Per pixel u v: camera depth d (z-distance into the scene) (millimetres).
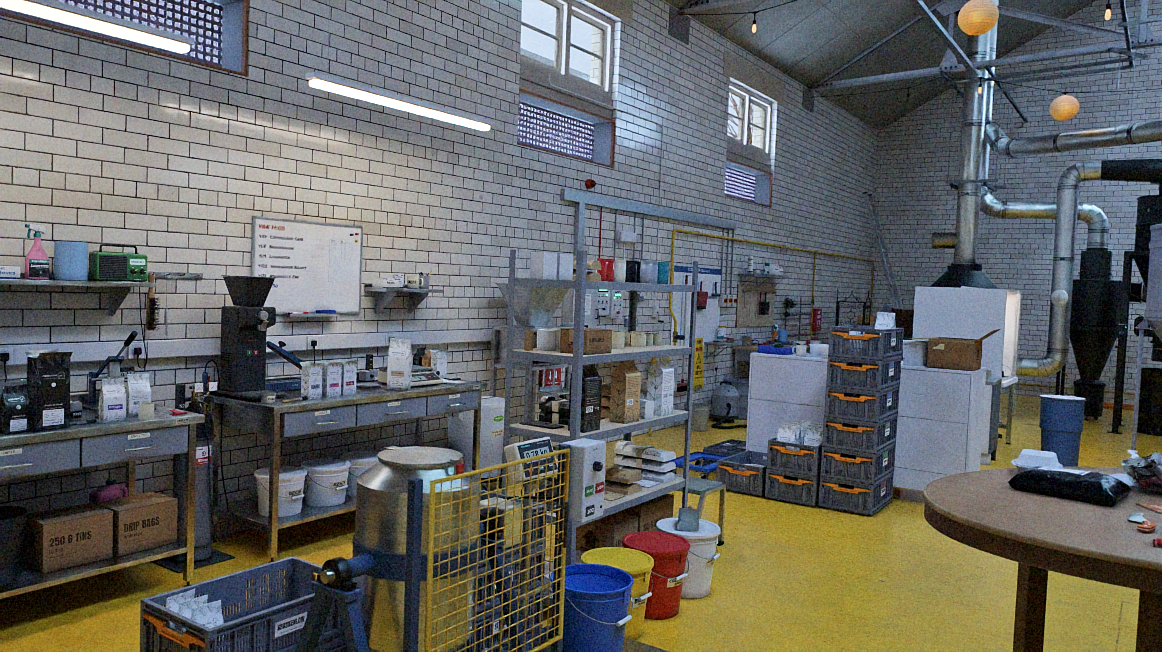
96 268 4346
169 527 4352
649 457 4900
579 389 3988
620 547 4163
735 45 10777
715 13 9896
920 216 15725
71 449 3816
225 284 5143
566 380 7206
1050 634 4186
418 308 6482
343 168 5820
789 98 12365
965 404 6486
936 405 6607
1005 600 4636
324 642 2969
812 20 10965
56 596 4177
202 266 5014
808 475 6490
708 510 6275
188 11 5123
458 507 2630
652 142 9219
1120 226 13935
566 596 3288
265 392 4750
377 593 2597
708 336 10603
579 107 8147
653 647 3598
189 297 4959
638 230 9086
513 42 7214
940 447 6596
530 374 6764
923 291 9237
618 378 4443
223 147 5079
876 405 6224
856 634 4093
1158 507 2688
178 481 4670
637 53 8859
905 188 15871
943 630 4184
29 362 3754
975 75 11791
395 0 6114
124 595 4223
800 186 12936
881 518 6239
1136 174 10803
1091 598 4720
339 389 5137
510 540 3060
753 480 6763
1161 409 10706
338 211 5807
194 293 4983
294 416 4790
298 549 5028
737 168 11563
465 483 2669
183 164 4881
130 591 4278
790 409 7288
